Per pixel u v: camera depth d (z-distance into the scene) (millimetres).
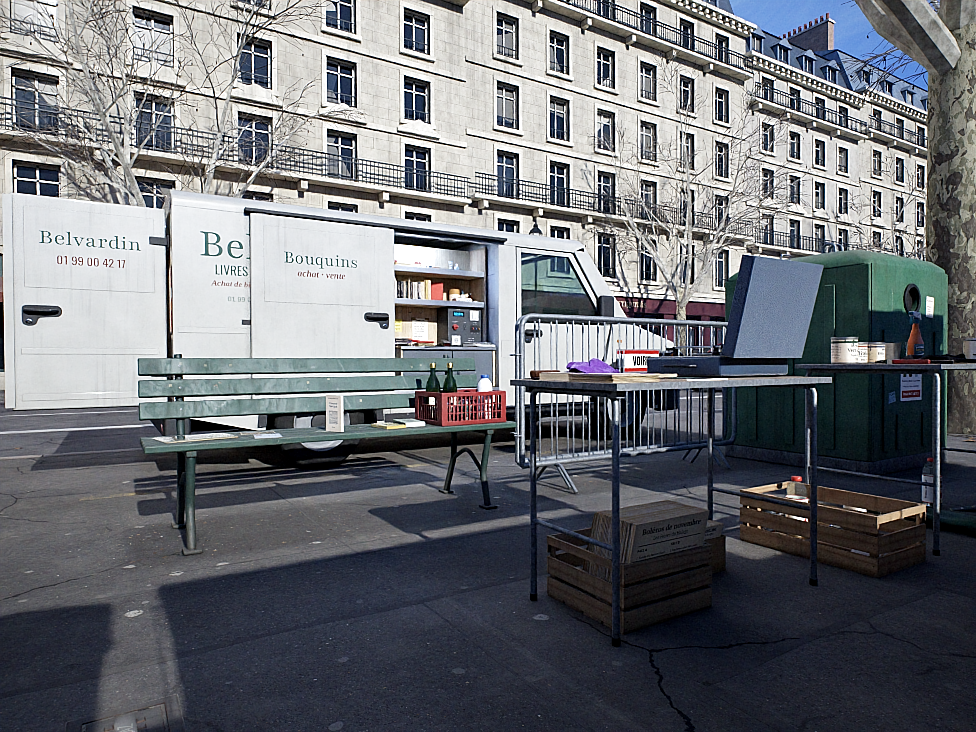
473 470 4451
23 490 3829
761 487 2747
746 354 2045
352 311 4572
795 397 4535
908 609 1933
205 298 4096
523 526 2928
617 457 1685
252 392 3041
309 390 3187
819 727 1314
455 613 1920
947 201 6628
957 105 6564
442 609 1952
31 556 2513
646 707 1394
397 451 5421
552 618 1879
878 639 1726
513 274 5373
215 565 2389
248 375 4242
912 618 1865
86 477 4257
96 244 3875
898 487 3779
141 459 5045
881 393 4178
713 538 2265
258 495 3648
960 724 1322
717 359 2067
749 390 4844
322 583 2188
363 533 2825
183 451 2606
